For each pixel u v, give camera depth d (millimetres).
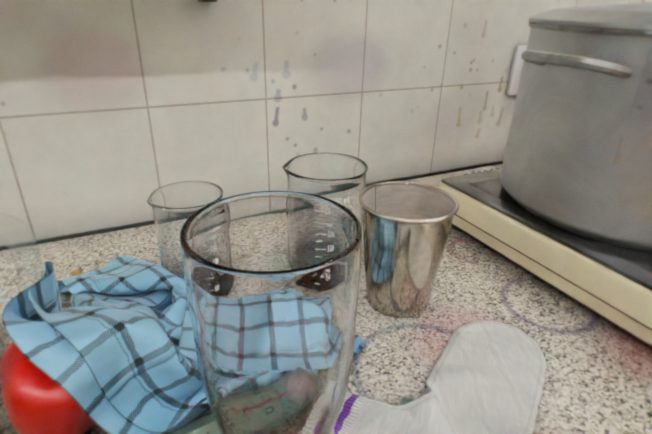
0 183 496
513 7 719
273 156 634
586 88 401
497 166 829
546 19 429
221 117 578
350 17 602
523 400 331
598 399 341
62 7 458
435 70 700
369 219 388
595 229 427
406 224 366
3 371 270
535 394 339
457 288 469
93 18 474
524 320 424
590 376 362
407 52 664
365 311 431
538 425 318
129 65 507
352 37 615
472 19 693
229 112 580
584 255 422
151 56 513
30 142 494
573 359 379
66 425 269
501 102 792
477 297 456
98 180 541
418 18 649
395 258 386
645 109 372
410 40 658
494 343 390
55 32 464
